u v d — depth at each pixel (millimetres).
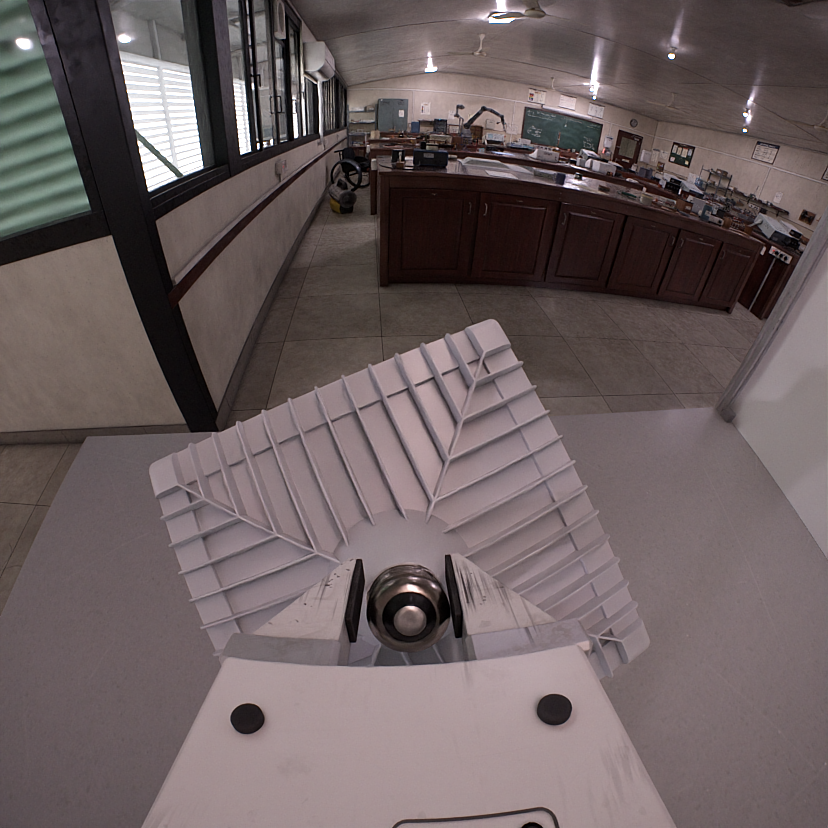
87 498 352
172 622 272
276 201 2498
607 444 462
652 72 4217
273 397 1814
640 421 498
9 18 468
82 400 1330
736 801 157
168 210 1017
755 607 283
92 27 477
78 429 1440
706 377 2176
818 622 255
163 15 1618
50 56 488
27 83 600
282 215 2725
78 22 459
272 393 1835
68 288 969
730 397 493
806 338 350
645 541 356
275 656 74
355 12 2507
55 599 258
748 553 333
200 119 1282
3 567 961
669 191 4482
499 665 61
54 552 294
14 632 222
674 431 486
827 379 323
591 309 2720
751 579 308
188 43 1015
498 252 2616
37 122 688
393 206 2304
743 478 419
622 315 2710
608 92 7155
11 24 480
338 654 77
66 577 278
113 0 1208
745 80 3008
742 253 2616
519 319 2488
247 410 1739
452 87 8817
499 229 2483
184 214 1146
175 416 1480
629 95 6746
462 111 9409
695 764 186
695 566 329
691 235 2511
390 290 2705
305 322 2340
